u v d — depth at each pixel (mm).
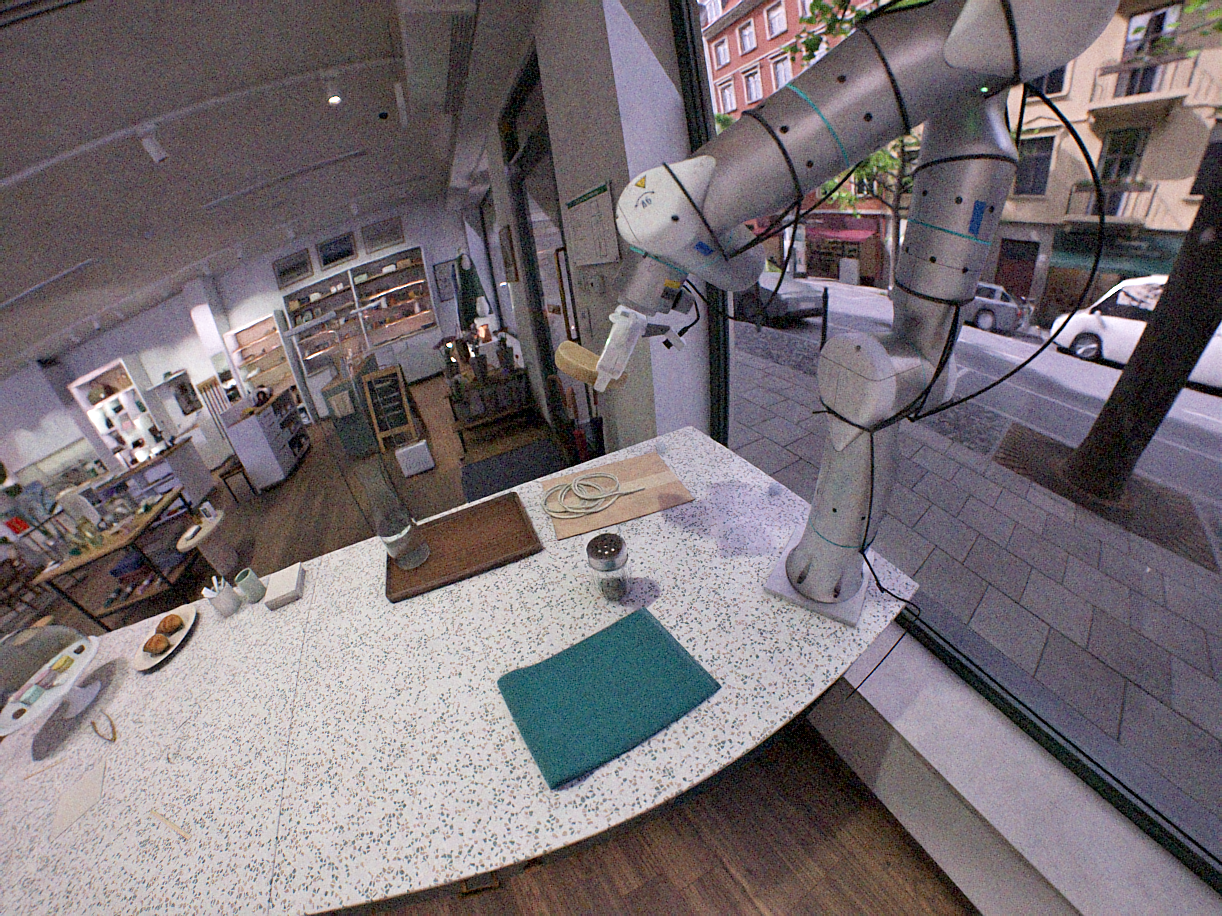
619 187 1015
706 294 1256
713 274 395
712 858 667
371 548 800
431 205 4665
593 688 468
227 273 3472
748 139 226
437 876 234
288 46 780
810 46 2624
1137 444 1038
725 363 1365
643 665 492
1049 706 432
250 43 663
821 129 189
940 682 618
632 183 311
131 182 953
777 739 895
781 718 380
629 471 948
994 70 97
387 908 445
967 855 356
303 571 725
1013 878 254
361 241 4427
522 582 678
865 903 439
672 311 1235
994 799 344
